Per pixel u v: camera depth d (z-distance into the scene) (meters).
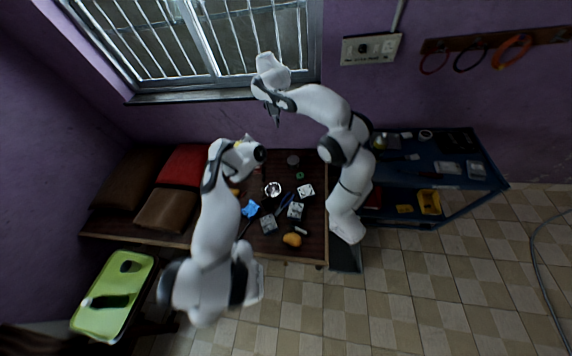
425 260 1.383
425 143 1.052
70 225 1.323
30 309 1.147
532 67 0.842
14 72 1.062
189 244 1.182
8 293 1.063
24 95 1.101
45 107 1.186
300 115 1.239
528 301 1.179
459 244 1.410
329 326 1.248
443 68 0.893
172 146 1.733
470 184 0.868
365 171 0.616
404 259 1.406
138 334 1.063
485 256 1.344
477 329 1.141
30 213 1.136
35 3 0.895
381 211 1.342
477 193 1.606
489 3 0.692
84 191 1.397
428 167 0.964
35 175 1.152
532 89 0.918
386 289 1.318
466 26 0.755
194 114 1.358
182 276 0.420
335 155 0.587
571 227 1.370
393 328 1.198
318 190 1.269
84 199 1.399
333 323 1.254
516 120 1.066
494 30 0.753
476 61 0.851
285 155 1.491
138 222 1.229
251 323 1.318
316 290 1.374
